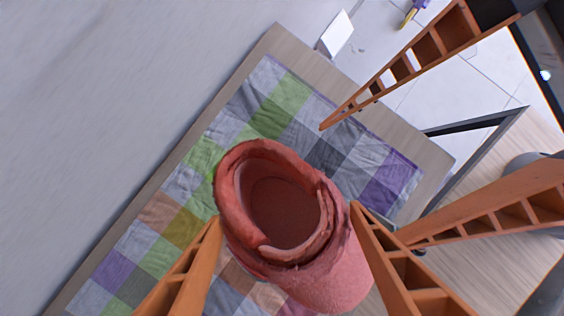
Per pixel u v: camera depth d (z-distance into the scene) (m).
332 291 0.124
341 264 0.123
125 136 0.290
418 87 1.392
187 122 0.415
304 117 0.420
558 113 0.123
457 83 1.411
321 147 0.419
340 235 0.105
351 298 0.127
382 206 0.422
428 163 0.433
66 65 0.176
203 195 0.401
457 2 0.102
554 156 0.120
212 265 0.099
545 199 0.114
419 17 1.415
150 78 0.252
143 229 0.392
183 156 0.403
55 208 0.253
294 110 0.419
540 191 0.106
